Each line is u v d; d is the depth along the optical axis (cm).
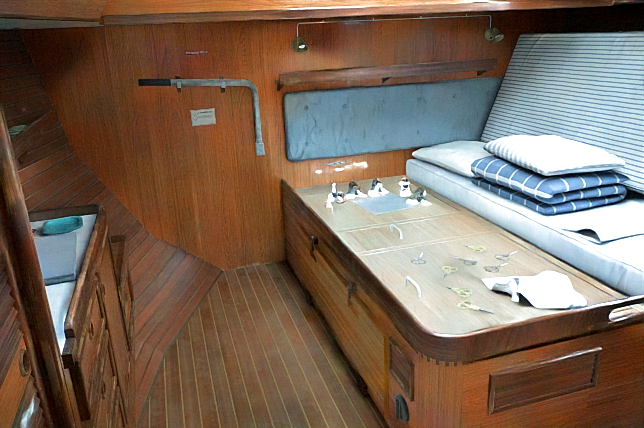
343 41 307.2
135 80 281.3
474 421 162.1
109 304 163.4
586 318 162.9
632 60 249.0
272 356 238.7
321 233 248.0
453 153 300.9
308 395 212.1
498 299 184.2
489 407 160.6
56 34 264.6
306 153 316.5
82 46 269.4
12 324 87.2
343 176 332.2
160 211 305.5
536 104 303.2
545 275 191.1
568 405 172.3
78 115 278.3
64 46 267.1
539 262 210.9
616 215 222.3
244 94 299.8
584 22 333.1
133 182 296.4
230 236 322.3
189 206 309.6
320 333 255.1
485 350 154.8
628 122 243.5
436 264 213.3
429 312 177.9
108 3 195.3
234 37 289.3
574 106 276.4
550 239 214.3
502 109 329.9
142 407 207.5
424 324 170.9
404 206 282.1
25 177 232.3
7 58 241.6
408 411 172.9
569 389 168.7
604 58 264.7
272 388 217.3
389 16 310.7
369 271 193.5
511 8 241.7
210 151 303.7
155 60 281.2
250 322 267.6
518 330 156.2
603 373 172.6
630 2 277.6
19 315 89.4
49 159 255.8
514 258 215.5
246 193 317.2
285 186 311.7
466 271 206.1
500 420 165.2
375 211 276.5
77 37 267.6
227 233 321.2
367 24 308.3
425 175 311.6
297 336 253.5
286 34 296.8
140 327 243.6
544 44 307.4
